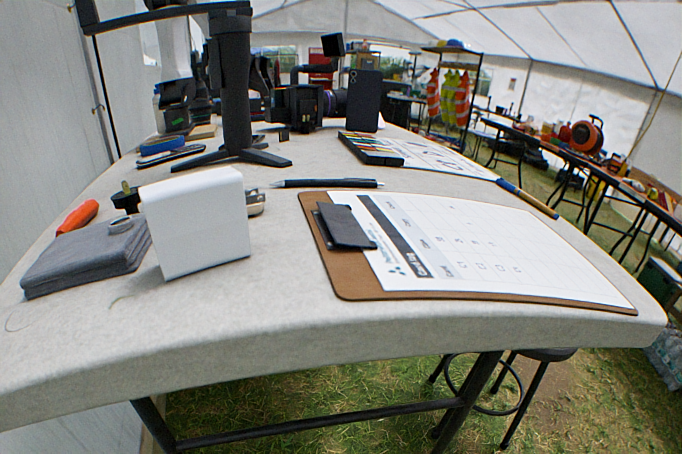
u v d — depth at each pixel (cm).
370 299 20.9
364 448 102.0
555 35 204.8
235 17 20.8
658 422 115.1
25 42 18.9
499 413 89.5
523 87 370.0
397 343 22.8
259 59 52.4
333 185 33.3
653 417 116.4
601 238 237.9
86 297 21.6
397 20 386.6
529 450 103.9
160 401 107.3
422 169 41.2
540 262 26.1
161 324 19.5
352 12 367.8
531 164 392.8
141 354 18.7
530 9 179.4
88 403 20.6
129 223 23.4
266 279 22.1
